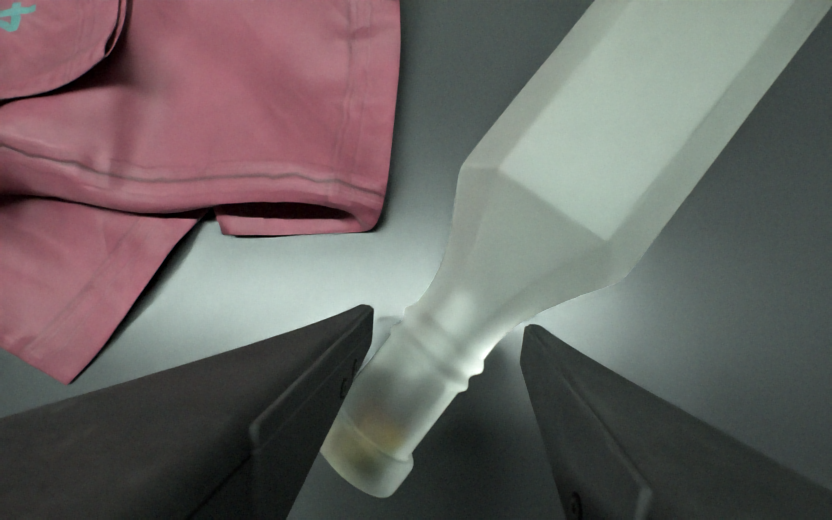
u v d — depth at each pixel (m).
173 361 0.155
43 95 0.144
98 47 0.140
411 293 0.150
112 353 0.158
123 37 0.152
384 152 0.149
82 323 0.157
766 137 0.146
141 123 0.155
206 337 0.155
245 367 0.064
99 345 0.157
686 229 0.143
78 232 0.163
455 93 0.162
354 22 0.156
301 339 0.081
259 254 0.159
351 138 0.152
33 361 0.153
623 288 0.142
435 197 0.155
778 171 0.143
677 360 0.136
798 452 0.127
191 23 0.165
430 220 0.154
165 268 0.162
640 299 0.140
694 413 0.132
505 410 0.139
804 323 0.133
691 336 0.136
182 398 0.052
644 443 0.052
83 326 0.157
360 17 0.156
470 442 0.138
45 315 0.155
